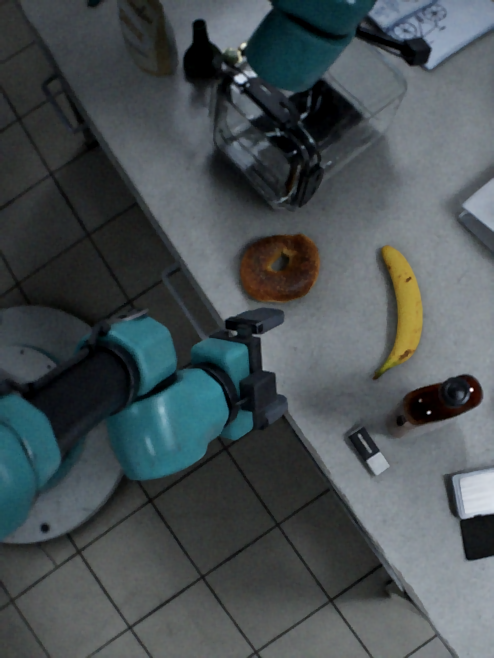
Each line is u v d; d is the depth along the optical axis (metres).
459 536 1.073
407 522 1.064
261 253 1.029
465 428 1.083
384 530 1.059
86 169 1.808
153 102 1.046
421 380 1.078
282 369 1.052
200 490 1.809
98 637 1.753
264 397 0.809
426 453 1.073
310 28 0.668
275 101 0.884
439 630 1.062
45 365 1.635
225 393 0.781
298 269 1.036
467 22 1.112
